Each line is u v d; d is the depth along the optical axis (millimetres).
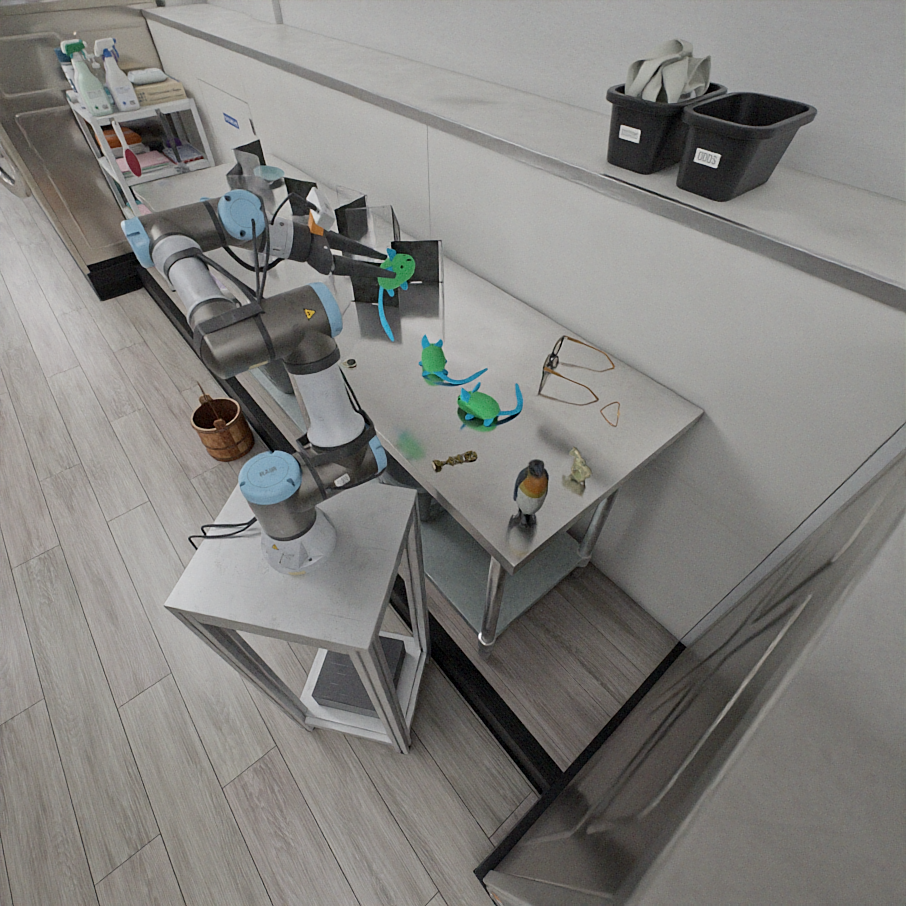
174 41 2360
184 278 608
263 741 1505
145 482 2169
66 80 2462
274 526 735
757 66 975
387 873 1301
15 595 1816
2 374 2658
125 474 2199
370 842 1344
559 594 1667
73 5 2326
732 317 920
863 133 903
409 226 1594
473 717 1551
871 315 751
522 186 1154
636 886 278
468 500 902
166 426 2398
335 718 1414
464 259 1458
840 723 329
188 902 1260
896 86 841
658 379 1124
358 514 900
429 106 1301
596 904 313
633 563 1551
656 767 497
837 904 269
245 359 586
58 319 3004
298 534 768
